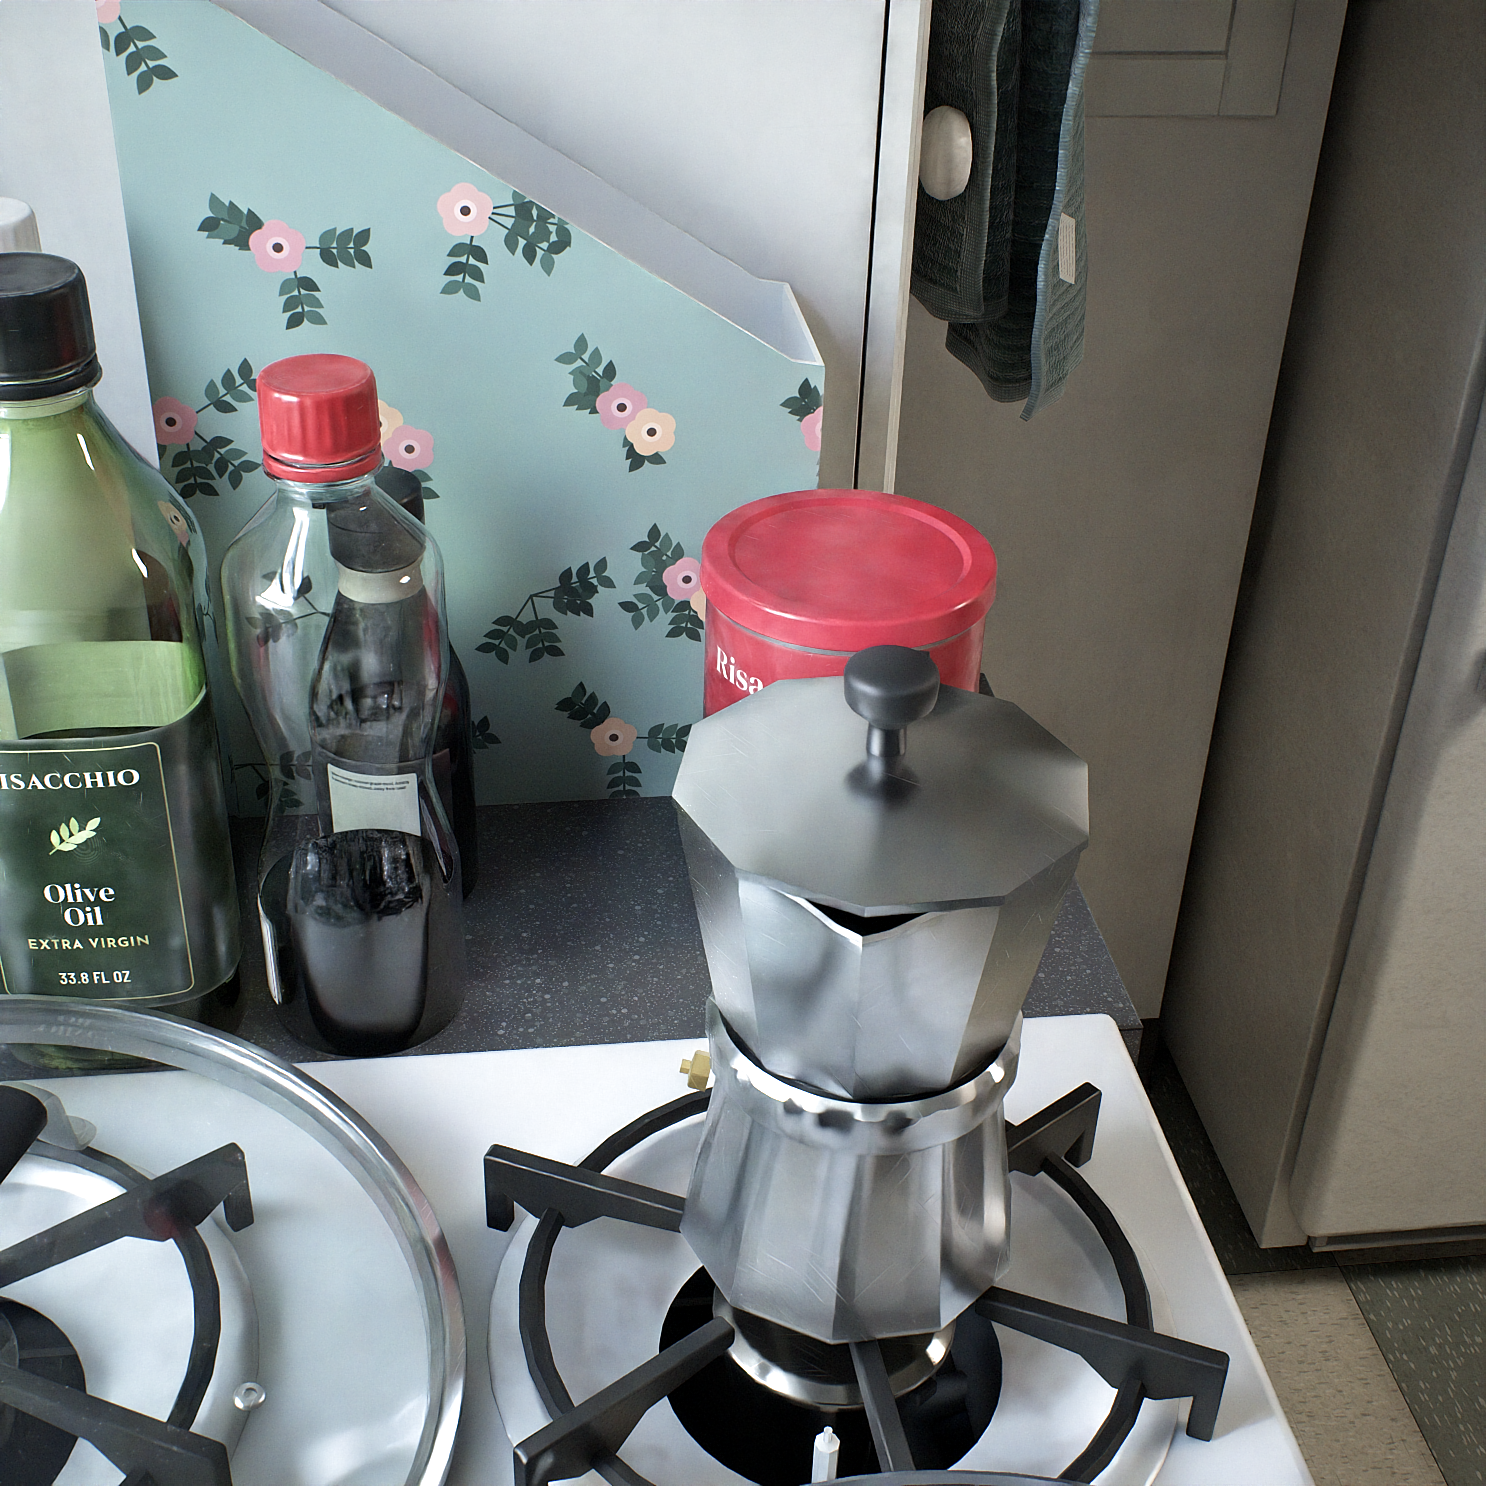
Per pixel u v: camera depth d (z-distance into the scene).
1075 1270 0.597
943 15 0.867
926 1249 0.517
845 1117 0.490
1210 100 1.468
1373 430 1.504
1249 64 1.457
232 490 0.722
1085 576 1.681
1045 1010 0.713
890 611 0.668
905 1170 0.505
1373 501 1.509
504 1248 0.593
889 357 0.831
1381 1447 1.664
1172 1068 2.054
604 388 0.721
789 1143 0.507
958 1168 0.514
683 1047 0.671
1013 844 0.459
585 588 0.764
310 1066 0.657
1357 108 1.507
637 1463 0.538
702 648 0.785
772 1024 0.484
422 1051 0.684
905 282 0.823
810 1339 0.555
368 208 0.674
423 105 0.742
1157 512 1.656
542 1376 0.533
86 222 0.757
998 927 0.455
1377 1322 1.778
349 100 0.655
